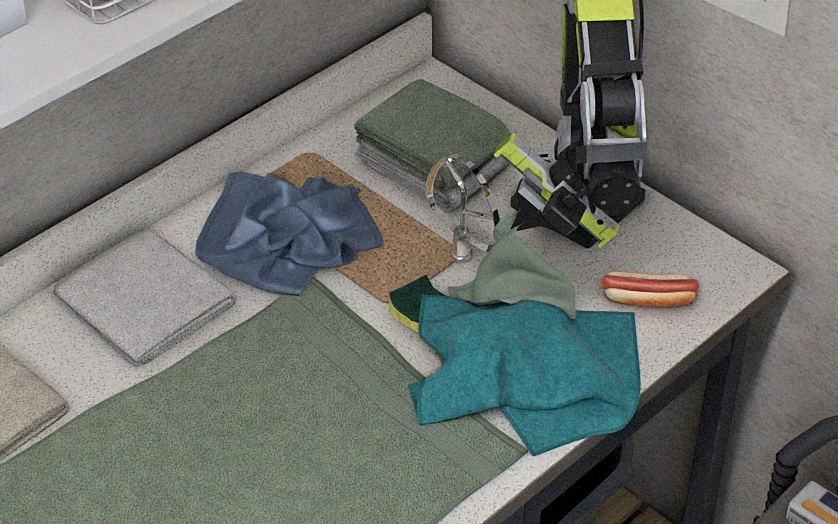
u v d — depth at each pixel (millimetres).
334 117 2492
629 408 2048
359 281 2220
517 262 2121
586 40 1969
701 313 2168
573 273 2229
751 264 2235
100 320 2145
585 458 2134
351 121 2484
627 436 2199
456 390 2014
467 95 2526
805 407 2375
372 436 2017
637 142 1939
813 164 2118
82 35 1811
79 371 2114
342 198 2330
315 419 2040
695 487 2549
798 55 2043
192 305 2161
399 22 2552
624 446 2518
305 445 2009
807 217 2175
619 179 1928
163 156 2316
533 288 2124
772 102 2118
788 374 2367
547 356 2060
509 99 2540
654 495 2794
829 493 2187
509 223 2118
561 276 2127
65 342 2153
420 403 2025
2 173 2111
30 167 2142
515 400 2036
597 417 2034
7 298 2185
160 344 2121
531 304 2091
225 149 2353
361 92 2516
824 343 2275
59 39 1806
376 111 2360
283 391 2076
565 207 1950
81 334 2163
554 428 2022
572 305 2116
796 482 2263
